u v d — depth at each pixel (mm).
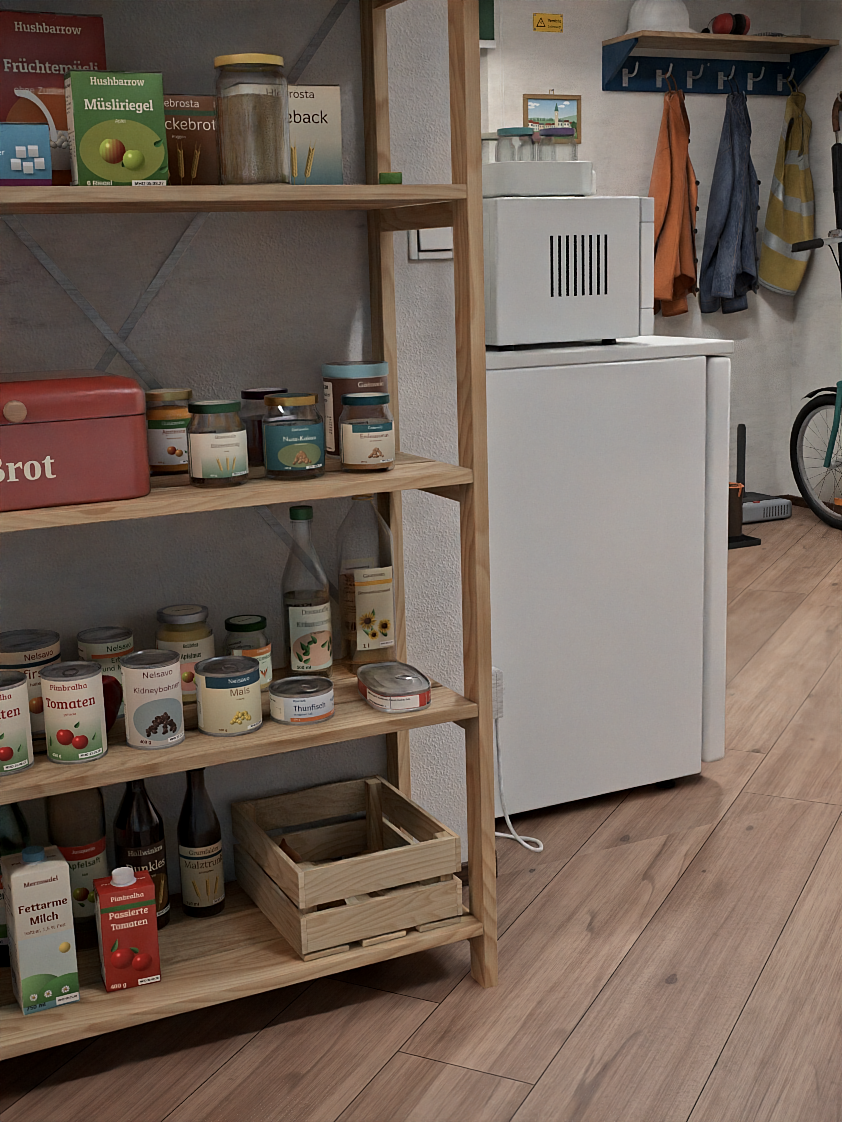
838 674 3397
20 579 1918
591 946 2096
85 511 1621
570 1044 1837
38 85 1711
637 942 2104
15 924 1732
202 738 1794
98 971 1862
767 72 5275
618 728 2592
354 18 1986
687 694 2648
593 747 2574
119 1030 1904
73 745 1709
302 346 2037
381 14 1954
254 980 1826
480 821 1933
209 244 1952
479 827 1938
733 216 5140
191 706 1926
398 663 2007
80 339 1897
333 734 1811
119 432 1650
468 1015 1915
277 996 1980
